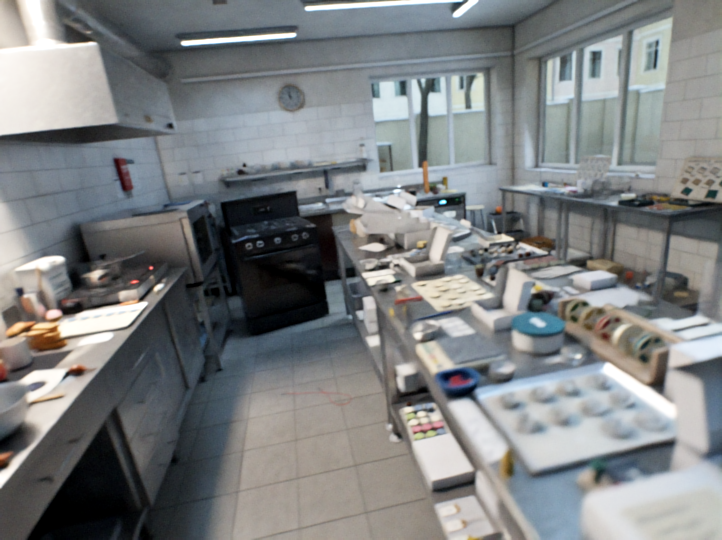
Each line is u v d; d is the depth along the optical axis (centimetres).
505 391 106.6
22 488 107.1
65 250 263.6
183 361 260.4
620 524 54.3
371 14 417.1
